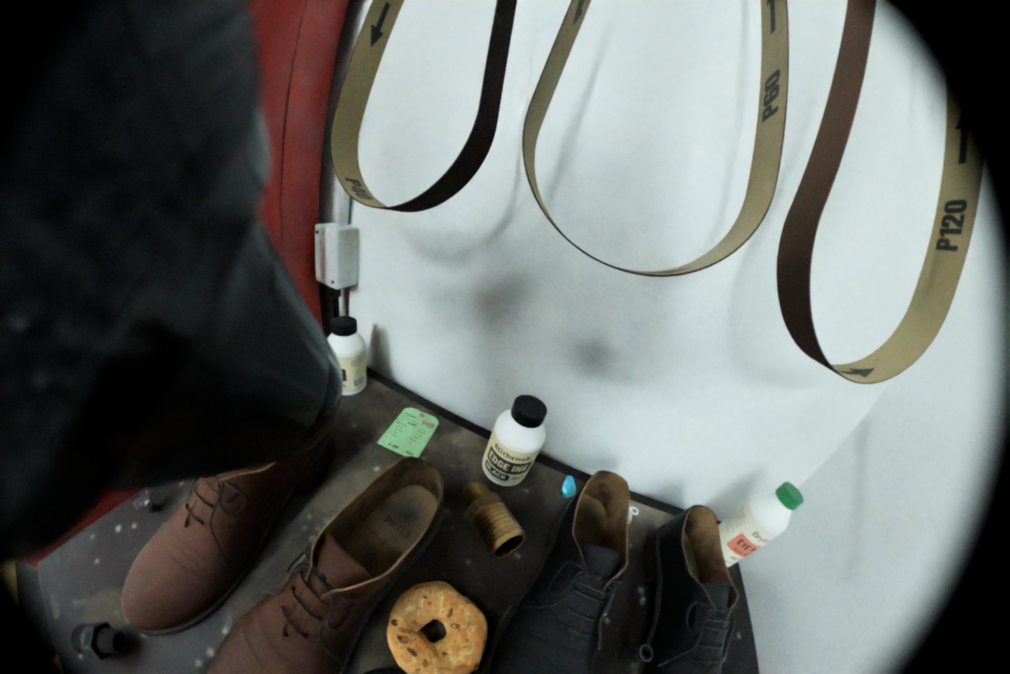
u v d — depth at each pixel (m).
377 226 0.365
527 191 0.266
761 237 0.178
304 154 0.295
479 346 0.370
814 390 0.189
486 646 0.153
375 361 0.481
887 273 0.108
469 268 0.331
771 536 0.173
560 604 0.153
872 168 0.086
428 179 0.306
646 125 0.190
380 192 0.341
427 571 0.206
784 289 0.132
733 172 0.170
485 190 0.284
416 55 0.239
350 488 0.264
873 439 0.132
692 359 0.254
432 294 0.370
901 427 0.098
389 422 0.369
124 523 0.113
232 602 0.121
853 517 0.121
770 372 0.213
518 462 0.287
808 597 0.121
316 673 0.090
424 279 0.366
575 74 0.193
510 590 0.202
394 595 0.178
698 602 0.135
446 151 0.282
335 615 0.116
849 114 0.054
